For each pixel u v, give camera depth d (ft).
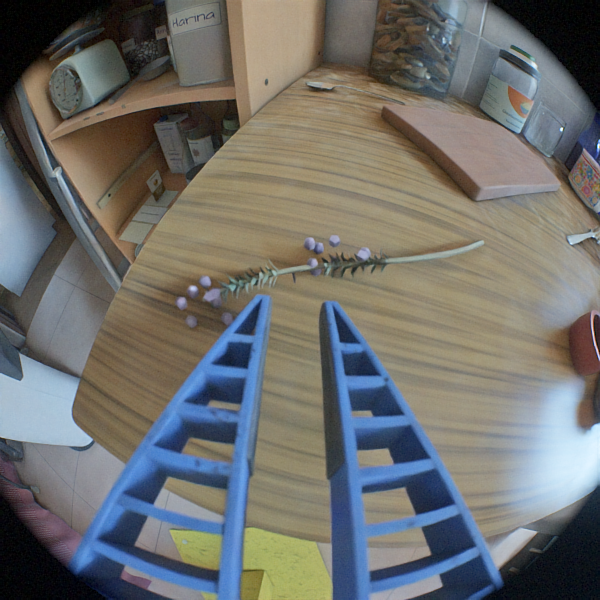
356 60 1.161
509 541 1.367
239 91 0.635
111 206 1.754
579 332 0.318
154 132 1.875
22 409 1.136
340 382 0.206
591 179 0.550
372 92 0.867
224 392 0.216
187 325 0.381
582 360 0.295
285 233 0.460
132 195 1.968
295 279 0.418
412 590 1.313
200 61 0.578
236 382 0.206
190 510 1.994
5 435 0.860
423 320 0.387
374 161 0.576
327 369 0.234
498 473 0.259
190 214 0.487
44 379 1.625
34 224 3.110
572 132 0.698
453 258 0.444
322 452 0.302
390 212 0.491
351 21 0.876
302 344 0.371
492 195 0.527
